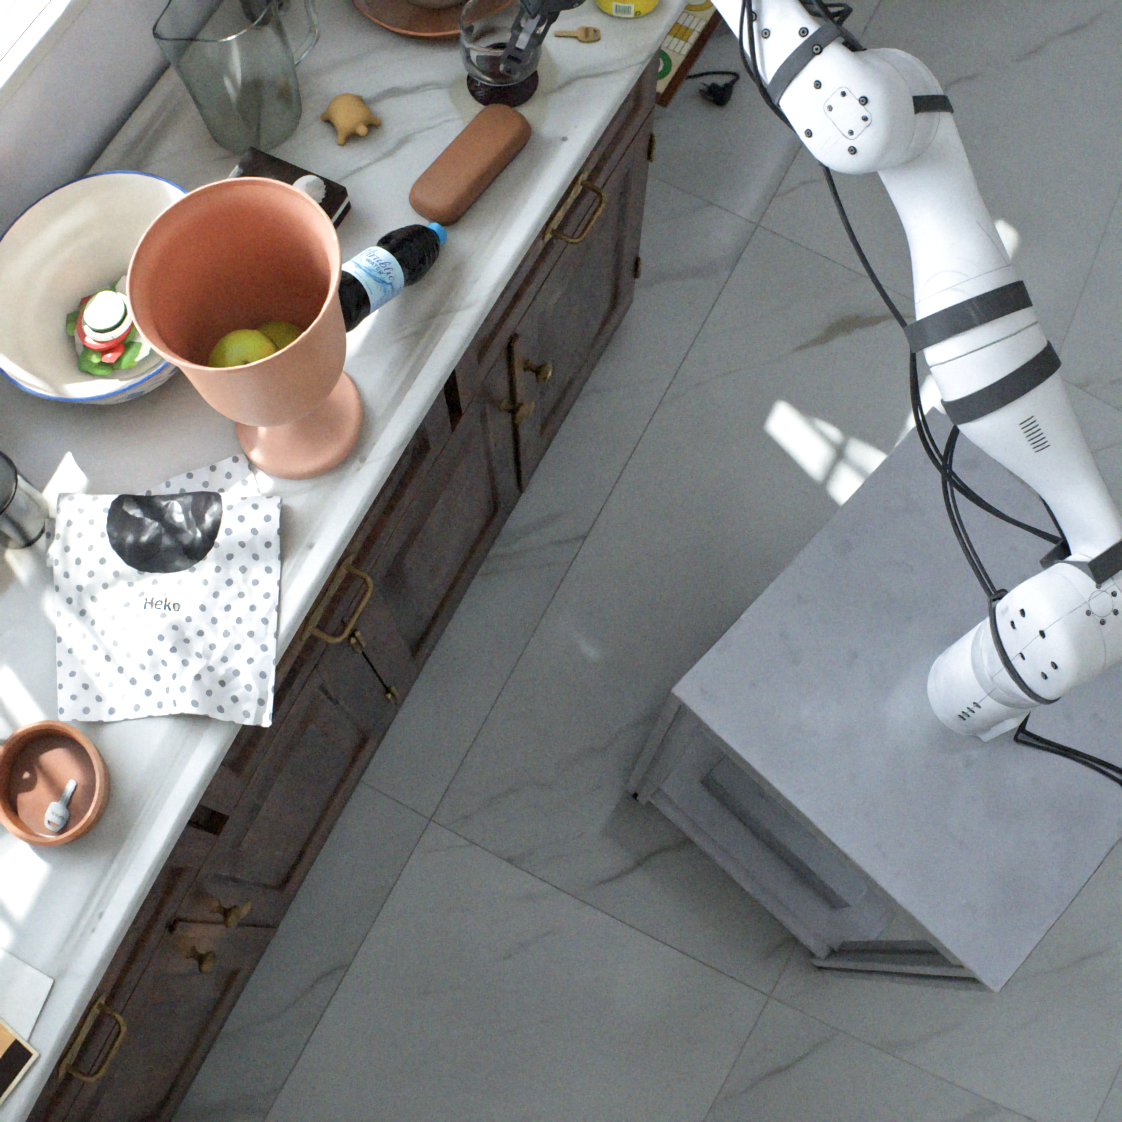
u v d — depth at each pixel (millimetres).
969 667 1110
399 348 1271
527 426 1856
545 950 1976
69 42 1206
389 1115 1901
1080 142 2396
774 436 2212
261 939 1804
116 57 1296
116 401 1187
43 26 1131
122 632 1174
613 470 2194
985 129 2398
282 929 1981
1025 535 1286
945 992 1953
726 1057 1928
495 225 1310
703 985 1960
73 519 1193
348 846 2019
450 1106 1906
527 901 1997
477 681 2094
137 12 1286
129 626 1174
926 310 940
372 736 1875
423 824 2030
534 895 2000
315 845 1855
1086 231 2337
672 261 2305
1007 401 911
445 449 1498
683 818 1896
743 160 2368
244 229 1039
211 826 1370
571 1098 1911
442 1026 1942
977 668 1091
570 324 1801
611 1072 1922
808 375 2244
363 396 1257
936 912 1182
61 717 1146
